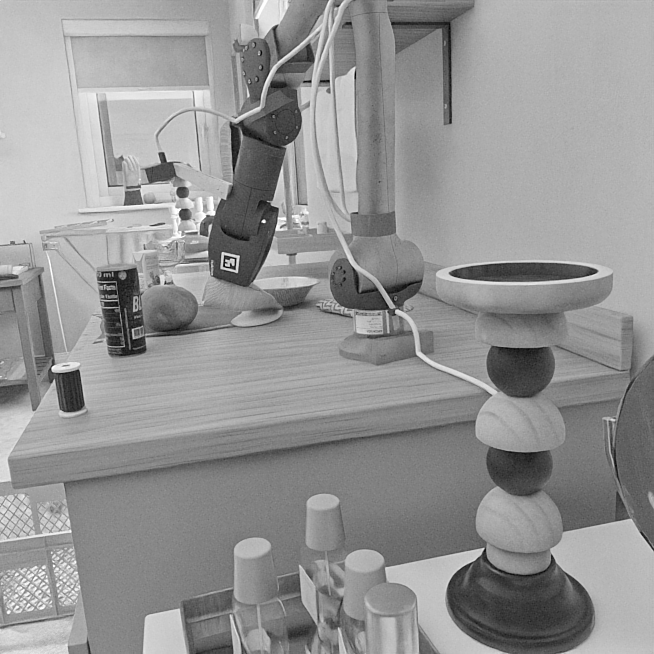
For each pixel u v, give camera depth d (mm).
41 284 3862
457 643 497
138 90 3886
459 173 1082
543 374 468
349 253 748
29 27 3645
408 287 798
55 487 2063
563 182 803
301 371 752
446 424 646
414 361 766
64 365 640
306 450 625
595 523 729
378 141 741
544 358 468
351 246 769
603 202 733
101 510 587
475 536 693
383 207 762
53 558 2034
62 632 1691
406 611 324
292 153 3389
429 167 1202
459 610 517
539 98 834
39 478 558
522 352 467
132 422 615
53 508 2309
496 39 921
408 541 674
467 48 1008
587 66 735
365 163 752
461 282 440
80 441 574
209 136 4163
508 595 499
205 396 680
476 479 678
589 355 730
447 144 1116
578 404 679
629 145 683
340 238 748
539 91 832
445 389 659
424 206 1245
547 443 470
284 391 682
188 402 664
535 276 512
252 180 916
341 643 426
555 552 608
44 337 3926
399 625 324
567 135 785
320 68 712
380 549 667
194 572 622
